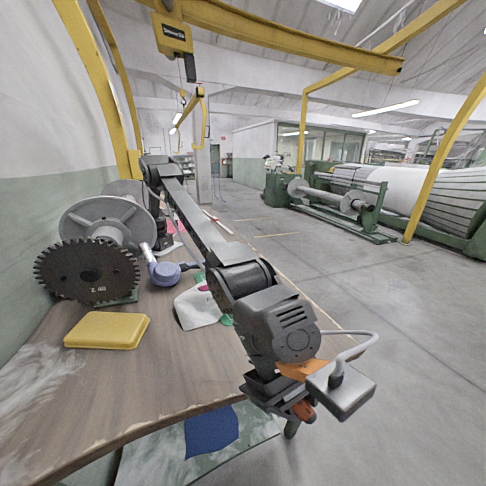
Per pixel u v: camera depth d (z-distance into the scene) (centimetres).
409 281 218.3
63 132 88.9
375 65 289.9
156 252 89.8
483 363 127.0
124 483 68.0
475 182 247.2
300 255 274.6
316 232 355.4
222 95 698.3
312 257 269.9
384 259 267.4
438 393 109.3
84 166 106.9
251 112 785.1
